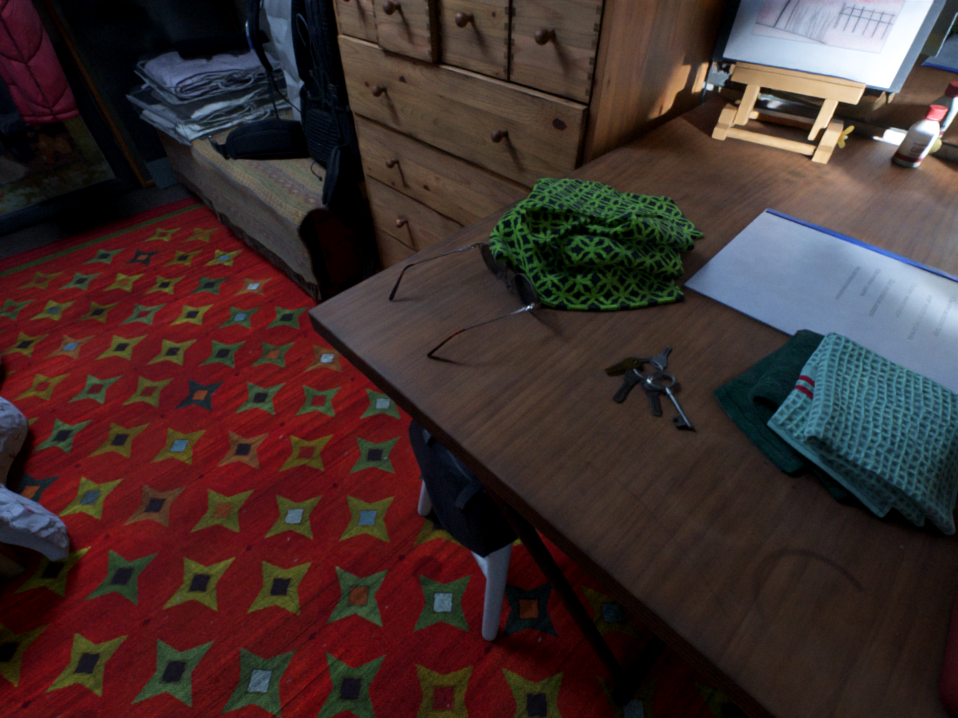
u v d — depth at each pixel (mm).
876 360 406
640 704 889
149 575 1063
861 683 290
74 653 955
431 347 499
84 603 1022
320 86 1448
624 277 547
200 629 986
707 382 461
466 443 417
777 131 875
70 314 1691
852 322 511
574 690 906
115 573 1066
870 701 283
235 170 1612
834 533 356
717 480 389
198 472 1244
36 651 957
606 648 777
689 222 651
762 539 354
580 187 630
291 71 1778
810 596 326
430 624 990
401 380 468
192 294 1758
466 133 1021
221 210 1881
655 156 804
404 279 579
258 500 1188
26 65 1471
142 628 988
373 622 994
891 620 314
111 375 1484
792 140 847
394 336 511
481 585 1043
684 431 422
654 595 329
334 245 1589
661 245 570
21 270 1886
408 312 537
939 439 363
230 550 1102
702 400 446
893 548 347
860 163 783
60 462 1268
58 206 2168
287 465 1256
